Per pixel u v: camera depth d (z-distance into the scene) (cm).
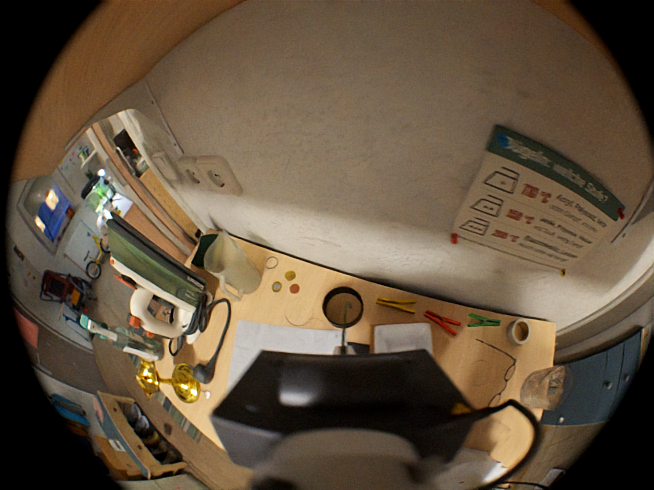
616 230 7.0
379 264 34.9
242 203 36.0
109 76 5.4
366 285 37.6
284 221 35.3
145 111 19.2
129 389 80.9
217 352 31.5
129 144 199.6
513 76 7.2
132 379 88.2
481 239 19.9
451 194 18.0
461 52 8.0
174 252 145.7
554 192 11.0
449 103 11.5
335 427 6.6
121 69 6.3
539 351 22.2
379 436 5.3
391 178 19.7
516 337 24.4
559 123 7.2
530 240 16.3
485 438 16.1
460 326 30.1
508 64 6.8
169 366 29.7
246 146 23.3
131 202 100.5
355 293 35.0
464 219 19.1
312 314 35.6
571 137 7.1
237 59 13.3
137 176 101.8
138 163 95.7
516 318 27.9
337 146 19.0
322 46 11.2
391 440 5.2
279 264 42.6
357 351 30.6
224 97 17.6
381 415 7.2
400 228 25.3
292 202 29.7
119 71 6.3
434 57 9.2
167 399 84.0
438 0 5.5
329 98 15.0
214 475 49.9
